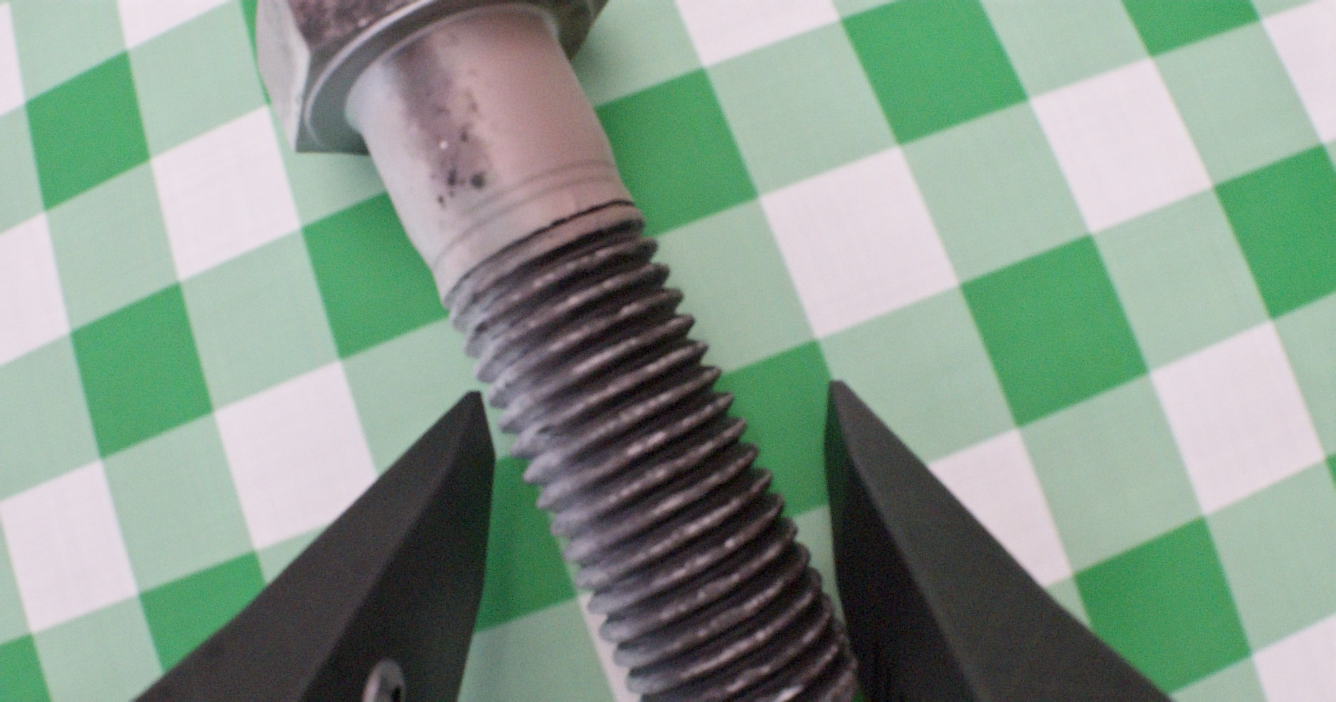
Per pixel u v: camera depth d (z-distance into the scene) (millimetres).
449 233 88
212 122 119
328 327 114
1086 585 104
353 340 114
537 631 108
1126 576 104
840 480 90
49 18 124
